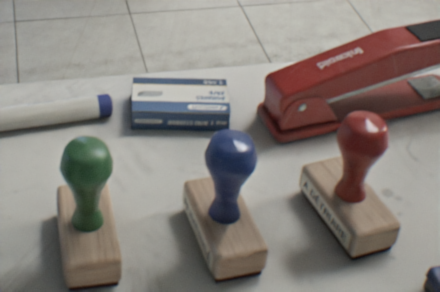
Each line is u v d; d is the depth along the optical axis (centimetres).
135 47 192.6
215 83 53.7
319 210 44.8
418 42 50.8
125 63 186.8
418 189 47.6
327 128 51.2
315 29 201.2
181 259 42.7
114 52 190.6
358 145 40.8
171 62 187.5
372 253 43.1
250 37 197.4
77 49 191.4
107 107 52.0
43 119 51.2
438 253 43.4
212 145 39.8
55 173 48.2
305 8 209.9
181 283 41.3
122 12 206.5
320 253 43.2
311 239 44.1
